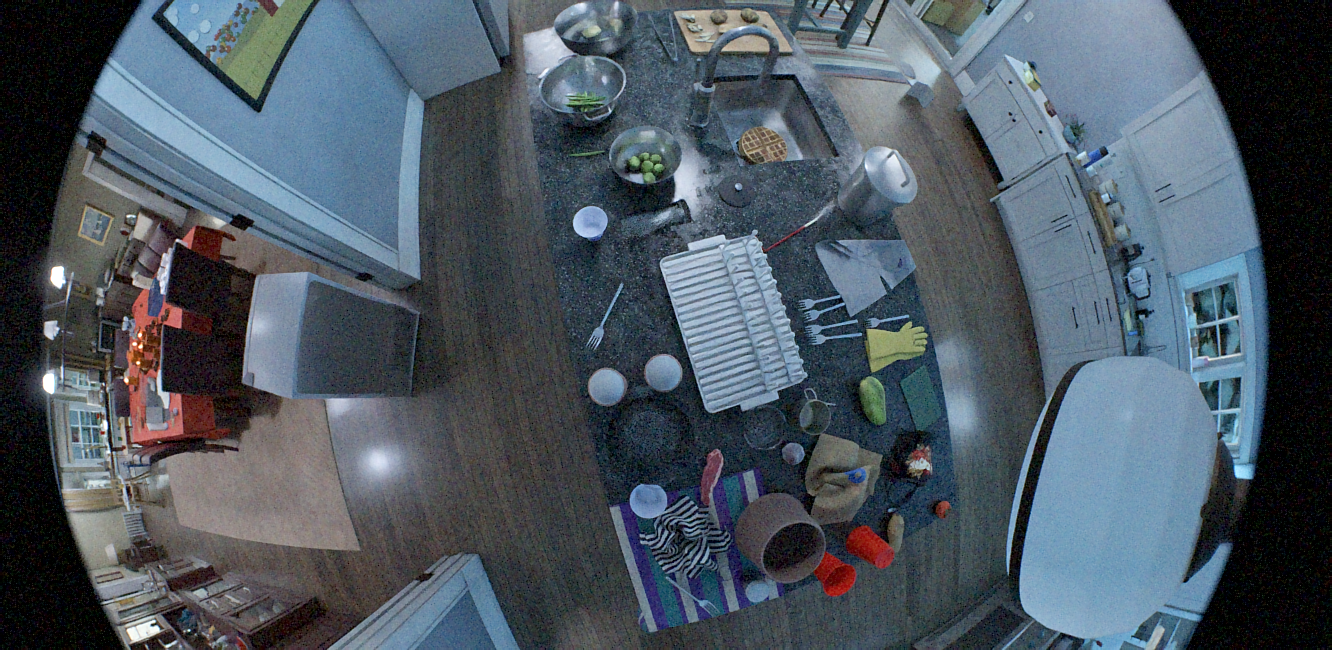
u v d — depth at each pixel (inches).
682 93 39.04
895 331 35.96
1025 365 73.44
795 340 35.48
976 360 73.00
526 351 70.39
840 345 35.55
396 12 47.12
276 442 64.49
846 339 35.65
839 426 34.48
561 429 68.68
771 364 34.79
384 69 57.09
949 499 33.56
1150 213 28.32
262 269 70.56
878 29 88.44
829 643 63.09
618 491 33.17
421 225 73.29
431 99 78.35
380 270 59.90
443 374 69.24
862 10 67.07
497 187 74.80
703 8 41.82
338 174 44.98
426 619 40.46
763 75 31.44
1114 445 4.05
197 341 42.08
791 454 32.55
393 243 63.23
